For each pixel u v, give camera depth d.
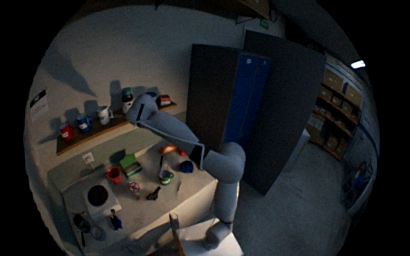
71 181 0.832
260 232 1.608
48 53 0.275
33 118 0.382
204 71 1.106
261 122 1.752
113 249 0.696
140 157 1.268
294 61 1.157
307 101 1.219
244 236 1.570
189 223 1.442
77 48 0.488
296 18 1.557
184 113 1.452
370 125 1.792
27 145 0.288
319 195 2.053
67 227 0.519
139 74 0.926
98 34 0.544
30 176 0.246
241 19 1.245
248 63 0.970
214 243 0.631
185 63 1.148
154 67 0.978
